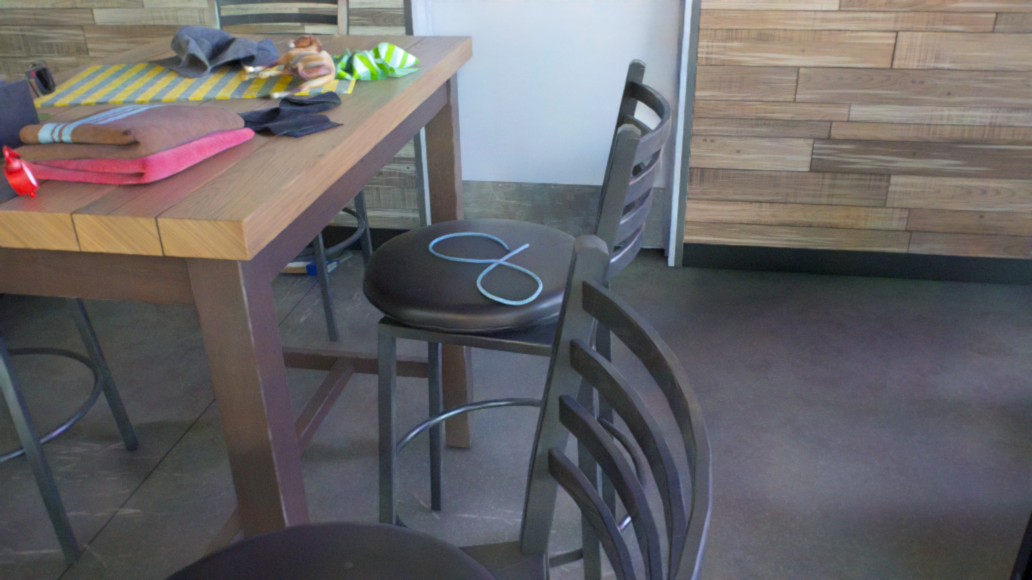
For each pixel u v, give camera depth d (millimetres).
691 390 609
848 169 2957
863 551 1866
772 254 3137
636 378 2523
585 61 3070
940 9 2685
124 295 988
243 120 1161
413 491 2080
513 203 3360
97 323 2902
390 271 1427
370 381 2536
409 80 1453
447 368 2122
